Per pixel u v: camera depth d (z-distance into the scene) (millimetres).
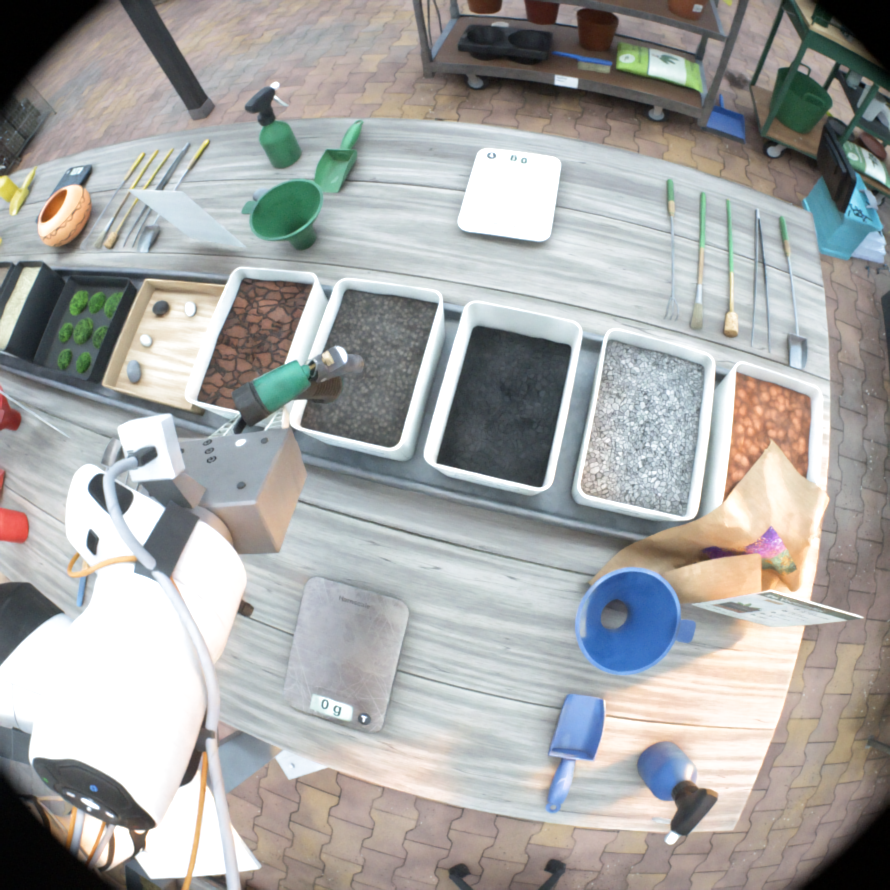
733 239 742
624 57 1718
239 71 2325
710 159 1857
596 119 1948
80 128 2487
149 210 870
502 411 643
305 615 638
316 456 678
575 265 749
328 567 673
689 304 719
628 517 651
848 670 1313
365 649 622
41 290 769
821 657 1345
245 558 685
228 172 875
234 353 664
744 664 587
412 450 668
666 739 574
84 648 169
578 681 609
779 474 551
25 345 765
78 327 791
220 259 816
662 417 592
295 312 668
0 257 951
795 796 1210
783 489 543
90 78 2760
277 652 649
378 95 2097
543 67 1812
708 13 1317
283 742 615
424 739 606
